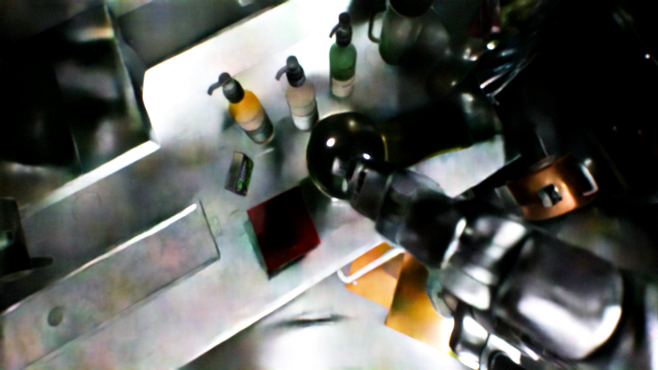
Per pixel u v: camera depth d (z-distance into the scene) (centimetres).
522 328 12.7
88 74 37.6
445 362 133.5
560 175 115.2
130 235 56.4
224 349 134.1
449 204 14.7
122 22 43.9
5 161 26.8
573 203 113.5
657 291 10.2
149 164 61.0
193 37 52.8
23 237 31.0
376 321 136.9
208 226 57.2
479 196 149.4
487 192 149.8
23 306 54.8
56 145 32.6
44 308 54.7
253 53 62.4
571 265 11.4
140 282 55.8
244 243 57.8
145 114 37.5
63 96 36.9
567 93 148.3
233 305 55.4
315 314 137.4
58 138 33.3
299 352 134.0
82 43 38.5
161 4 44.6
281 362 133.1
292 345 134.6
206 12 49.8
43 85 34.5
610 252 144.0
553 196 113.9
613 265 11.4
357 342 135.0
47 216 58.7
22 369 51.6
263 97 64.2
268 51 64.4
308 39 67.3
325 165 59.4
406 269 70.6
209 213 59.0
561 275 11.3
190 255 56.9
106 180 60.2
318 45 67.0
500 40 129.5
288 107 63.8
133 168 60.8
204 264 55.4
